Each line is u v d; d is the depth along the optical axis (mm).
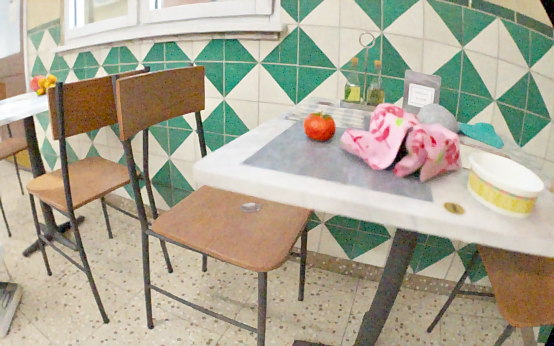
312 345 915
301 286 1122
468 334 845
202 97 1026
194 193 1006
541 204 297
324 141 530
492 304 945
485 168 376
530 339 644
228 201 958
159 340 974
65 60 1645
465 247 977
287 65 1094
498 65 711
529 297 445
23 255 1310
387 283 690
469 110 827
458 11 722
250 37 1096
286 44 1066
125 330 1001
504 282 520
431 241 1047
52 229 1459
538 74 621
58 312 1033
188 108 993
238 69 1187
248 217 872
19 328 910
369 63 954
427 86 680
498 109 763
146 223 838
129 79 730
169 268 1303
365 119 704
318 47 1017
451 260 1023
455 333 871
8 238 1453
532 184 298
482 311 929
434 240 1040
